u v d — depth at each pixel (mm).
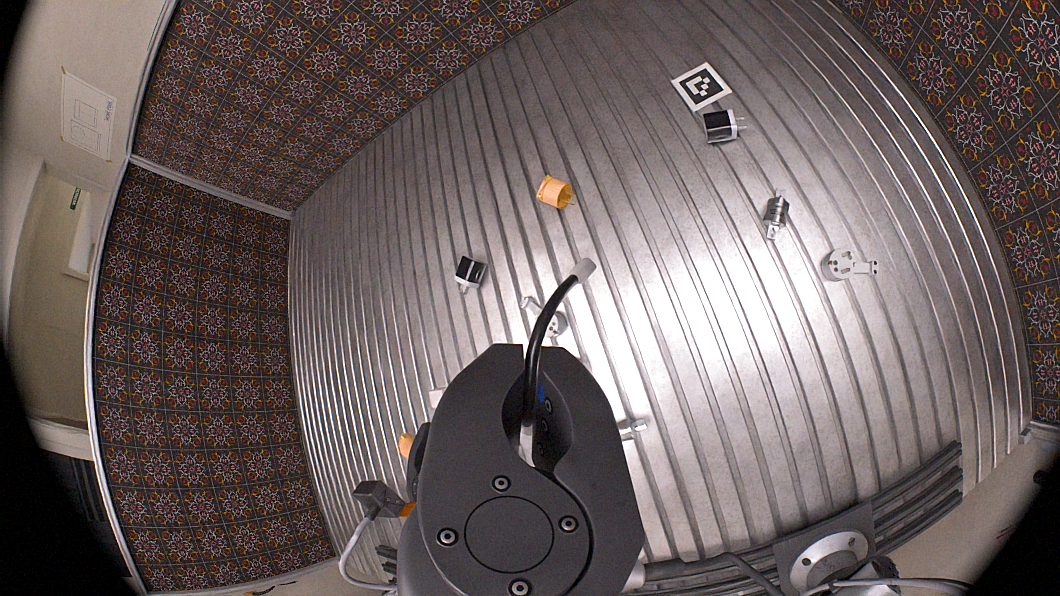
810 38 395
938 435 176
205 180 644
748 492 275
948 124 249
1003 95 132
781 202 341
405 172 691
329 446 580
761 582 52
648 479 335
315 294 738
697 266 392
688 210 417
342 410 588
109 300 302
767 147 390
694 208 425
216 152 595
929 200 265
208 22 352
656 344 385
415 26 569
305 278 783
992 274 186
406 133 734
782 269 354
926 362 220
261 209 824
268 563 319
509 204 542
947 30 185
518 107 598
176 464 291
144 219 451
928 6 197
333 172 843
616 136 494
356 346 615
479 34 635
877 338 264
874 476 209
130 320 343
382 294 625
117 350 282
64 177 407
